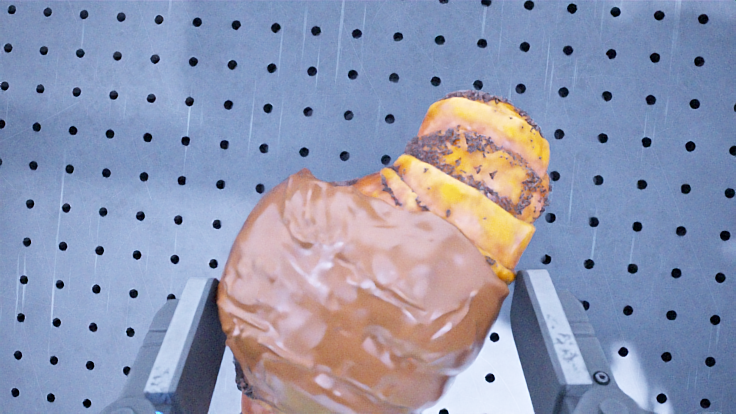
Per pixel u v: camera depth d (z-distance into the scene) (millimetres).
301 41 334
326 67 333
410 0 328
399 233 122
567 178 322
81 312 348
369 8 330
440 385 131
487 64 325
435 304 120
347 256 118
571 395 111
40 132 349
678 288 317
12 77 350
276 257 122
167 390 111
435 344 122
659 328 318
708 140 315
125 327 346
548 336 120
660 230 317
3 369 353
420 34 328
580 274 322
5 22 350
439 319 121
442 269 122
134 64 343
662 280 318
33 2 348
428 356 123
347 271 117
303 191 127
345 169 333
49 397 354
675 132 316
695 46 314
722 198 314
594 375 115
